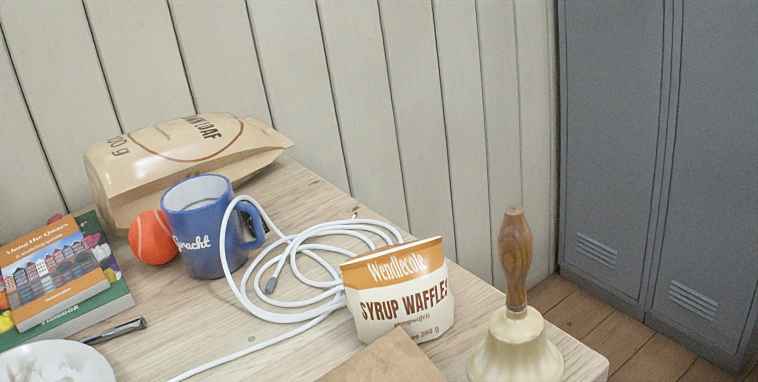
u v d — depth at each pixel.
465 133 1.293
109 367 0.526
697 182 1.168
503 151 1.387
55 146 0.809
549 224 1.608
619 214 1.397
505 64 1.293
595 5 1.211
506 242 0.415
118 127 0.861
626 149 1.303
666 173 1.231
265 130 0.873
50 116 0.790
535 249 1.609
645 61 1.164
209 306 0.621
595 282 1.560
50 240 0.721
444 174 1.300
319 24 1.003
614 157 1.343
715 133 1.085
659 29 1.102
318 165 1.100
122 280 0.647
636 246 1.387
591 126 1.366
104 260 0.688
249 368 0.536
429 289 0.517
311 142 1.074
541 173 1.506
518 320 0.454
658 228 1.307
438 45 1.168
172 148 0.742
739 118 1.024
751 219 1.080
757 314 1.139
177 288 0.656
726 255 1.164
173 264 0.698
